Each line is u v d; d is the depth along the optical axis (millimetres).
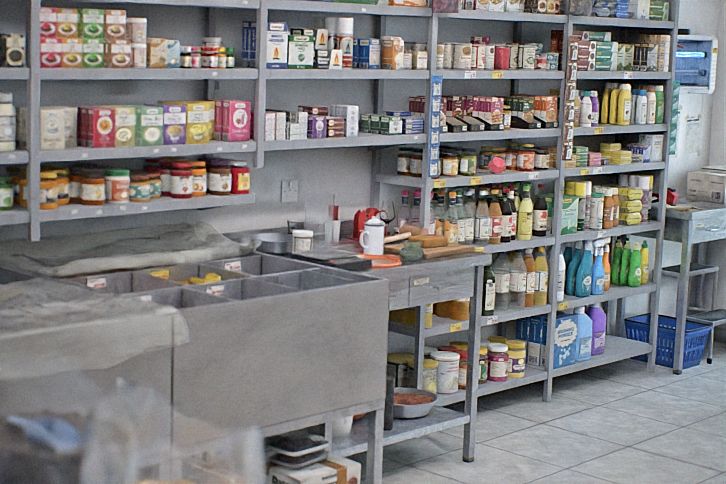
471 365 5451
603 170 6540
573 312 6835
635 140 7069
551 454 5658
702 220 7058
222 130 4920
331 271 4710
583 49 6319
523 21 6167
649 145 6822
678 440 5917
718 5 7690
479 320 5433
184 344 3955
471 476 5341
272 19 5349
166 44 4629
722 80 7732
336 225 5529
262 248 5149
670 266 7643
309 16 5487
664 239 7110
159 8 4958
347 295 4412
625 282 6932
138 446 3884
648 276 7009
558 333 6474
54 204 4390
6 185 4312
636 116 6747
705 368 7239
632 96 6761
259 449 4705
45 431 2627
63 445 2661
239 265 4885
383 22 5749
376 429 4598
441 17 5756
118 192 4564
